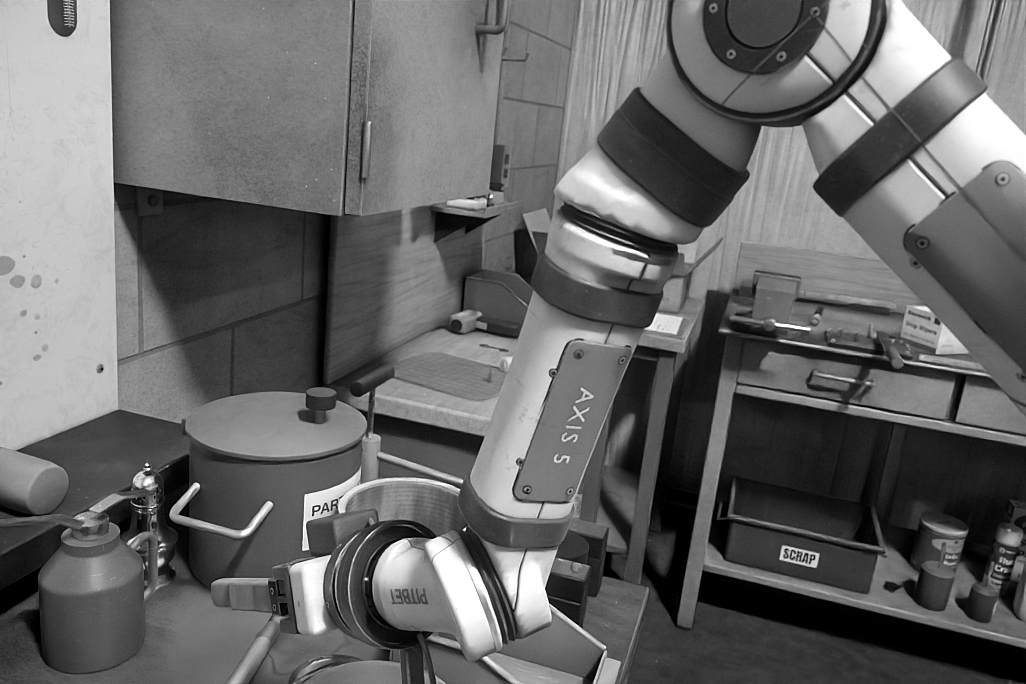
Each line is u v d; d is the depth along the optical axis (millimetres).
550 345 346
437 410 1534
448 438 1573
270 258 1390
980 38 2622
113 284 1035
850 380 2094
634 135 315
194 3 935
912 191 278
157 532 809
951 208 274
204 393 1282
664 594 2595
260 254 1361
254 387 1412
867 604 2289
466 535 403
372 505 867
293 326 1498
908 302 2632
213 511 799
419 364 1763
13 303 900
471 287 2187
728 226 2974
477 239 2265
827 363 2140
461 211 1890
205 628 766
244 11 919
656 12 2889
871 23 272
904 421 2118
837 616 2576
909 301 2631
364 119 907
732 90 289
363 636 446
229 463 779
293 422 831
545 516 380
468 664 652
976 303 277
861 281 2660
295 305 1492
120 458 942
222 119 956
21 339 918
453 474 1587
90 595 673
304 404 883
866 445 2996
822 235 2885
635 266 328
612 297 336
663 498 2942
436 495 879
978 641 2523
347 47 893
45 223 922
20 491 779
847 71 278
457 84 1135
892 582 2382
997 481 2893
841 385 2142
